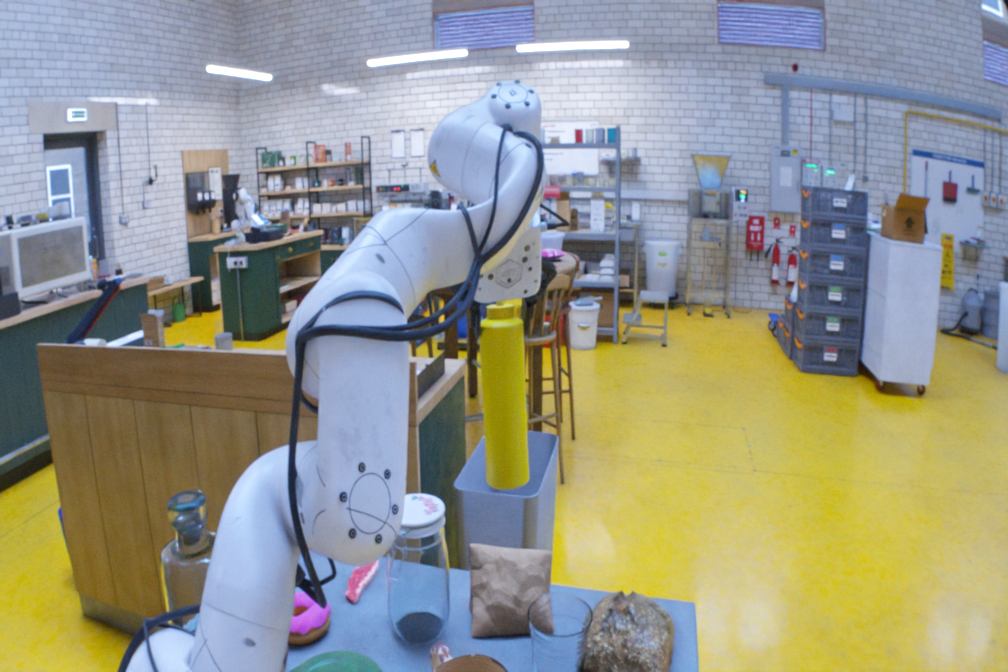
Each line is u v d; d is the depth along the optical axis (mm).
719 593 2771
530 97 739
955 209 7064
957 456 3802
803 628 2475
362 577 1222
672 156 8383
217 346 2647
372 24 9368
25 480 4166
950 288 7266
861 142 7417
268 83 10149
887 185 7400
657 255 8239
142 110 8240
